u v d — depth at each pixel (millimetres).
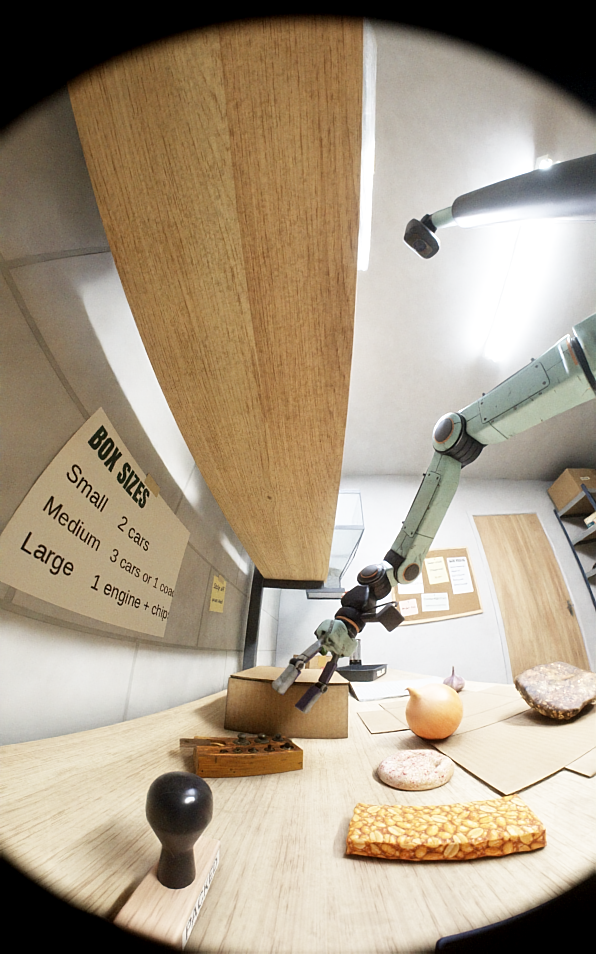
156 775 93
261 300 172
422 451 1951
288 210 108
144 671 243
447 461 302
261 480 382
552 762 64
